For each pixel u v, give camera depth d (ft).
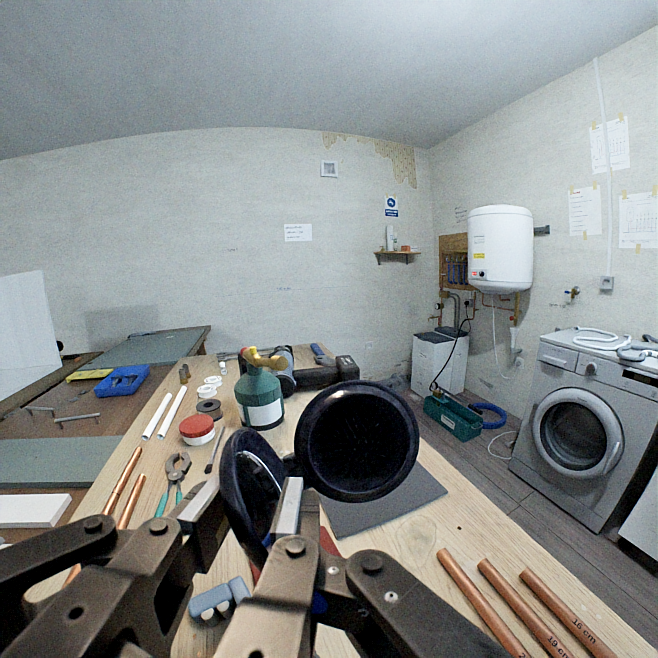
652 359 1.988
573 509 2.599
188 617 0.479
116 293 5.754
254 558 0.197
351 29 2.836
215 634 0.446
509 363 5.920
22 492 0.951
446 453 4.835
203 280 6.499
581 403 2.618
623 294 3.084
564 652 0.297
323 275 7.499
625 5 1.440
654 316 2.602
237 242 6.583
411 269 8.351
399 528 0.850
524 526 2.749
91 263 5.346
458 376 7.181
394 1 2.256
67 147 4.373
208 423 1.478
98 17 1.783
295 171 6.628
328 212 7.164
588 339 2.955
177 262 6.178
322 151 6.713
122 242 5.554
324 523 0.903
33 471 1.085
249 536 0.202
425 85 4.246
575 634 0.331
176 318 6.448
